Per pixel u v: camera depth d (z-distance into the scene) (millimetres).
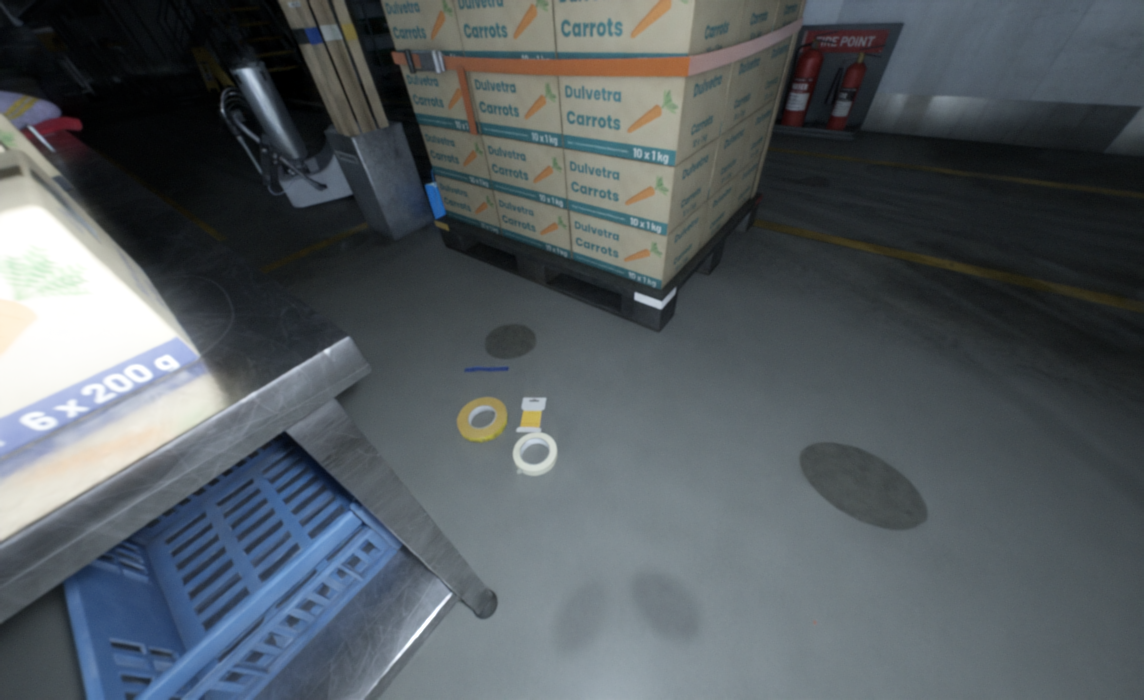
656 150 997
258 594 465
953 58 2355
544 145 1213
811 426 1024
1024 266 1478
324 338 268
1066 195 1875
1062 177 2023
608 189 1159
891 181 2126
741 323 1344
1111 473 882
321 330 275
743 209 1665
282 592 487
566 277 1593
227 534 676
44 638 780
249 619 464
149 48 9898
